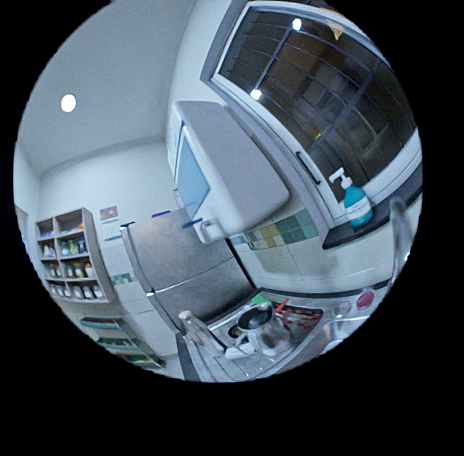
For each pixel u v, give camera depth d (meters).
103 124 1.043
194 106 0.414
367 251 0.120
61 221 0.580
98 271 0.545
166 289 0.459
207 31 0.403
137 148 1.567
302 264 0.324
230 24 0.327
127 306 0.539
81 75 0.395
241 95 0.497
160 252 0.569
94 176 1.111
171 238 0.635
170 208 1.318
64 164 0.891
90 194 0.988
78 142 0.923
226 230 0.276
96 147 1.199
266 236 0.471
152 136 1.686
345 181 0.205
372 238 0.116
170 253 0.586
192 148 0.327
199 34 0.466
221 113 0.443
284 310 0.263
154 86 1.074
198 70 0.600
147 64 0.801
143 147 1.612
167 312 0.377
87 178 1.050
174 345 0.384
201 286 0.528
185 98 0.842
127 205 1.144
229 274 0.613
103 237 0.848
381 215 0.102
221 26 0.332
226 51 0.456
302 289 0.312
